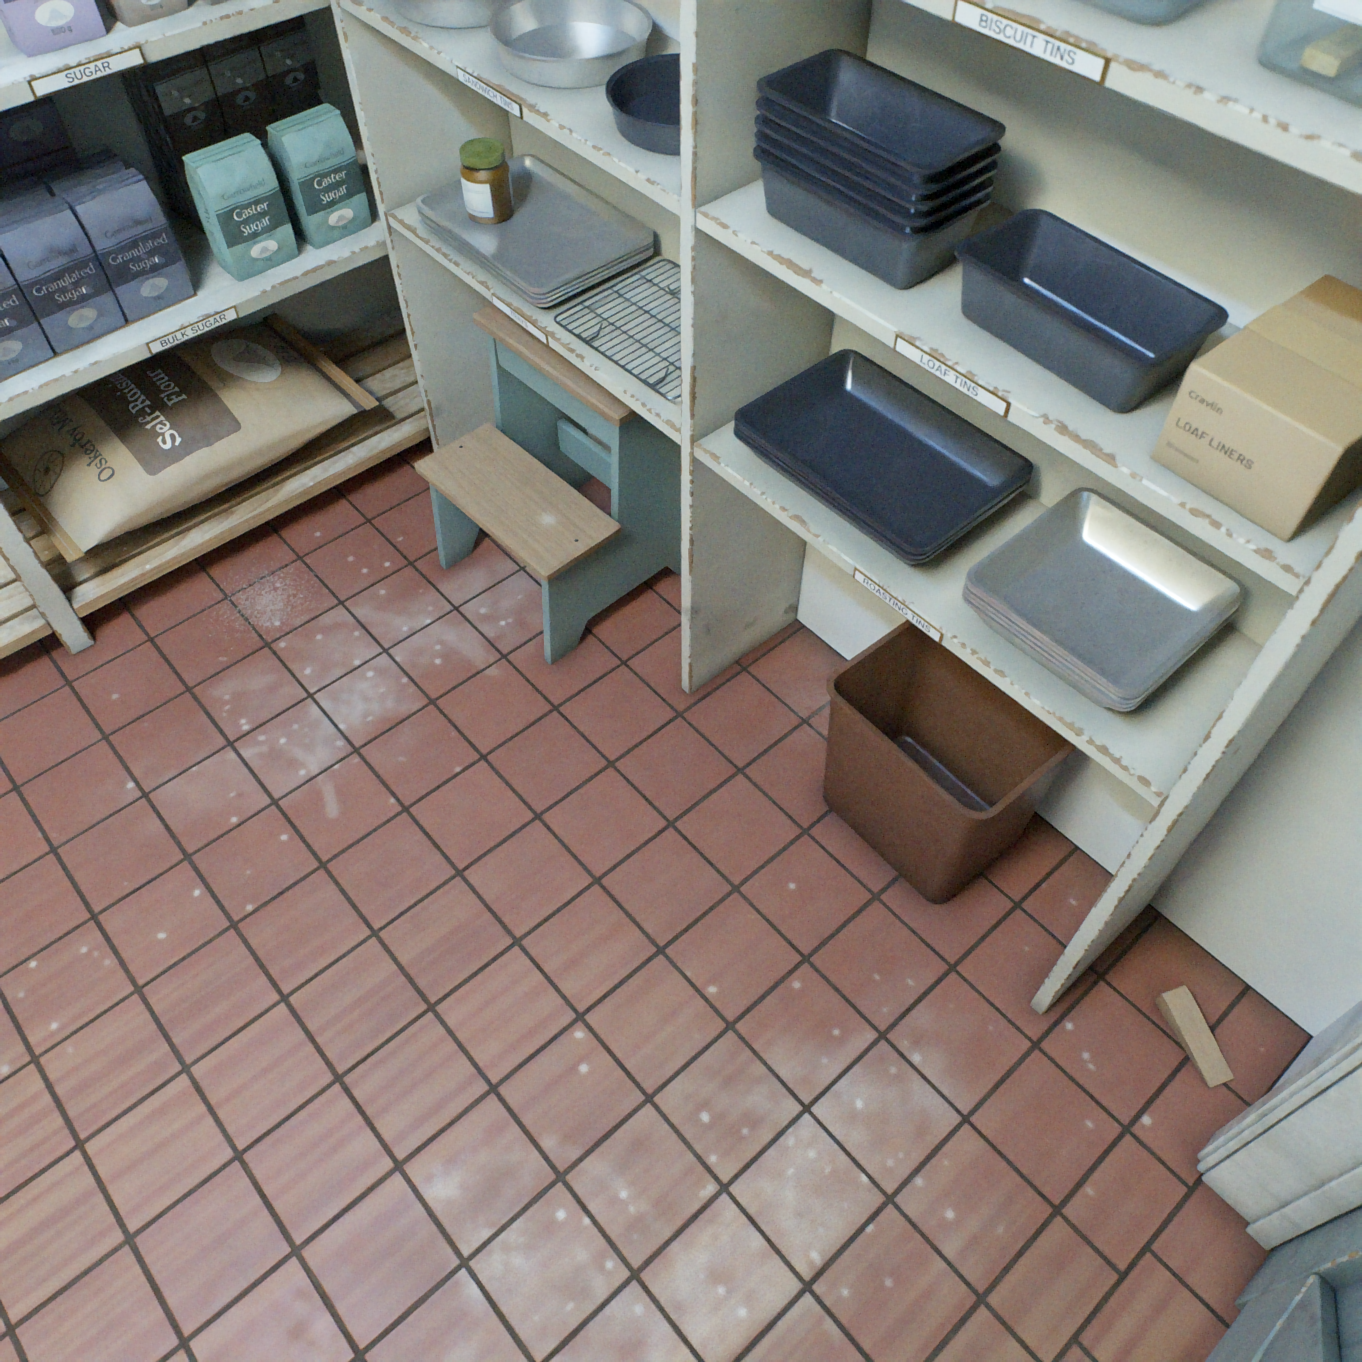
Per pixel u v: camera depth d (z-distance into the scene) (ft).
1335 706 4.060
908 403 4.748
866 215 3.529
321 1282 4.491
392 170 5.842
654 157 4.196
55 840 5.717
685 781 5.940
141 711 6.214
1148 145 3.480
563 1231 4.607
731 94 3.768
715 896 5.532
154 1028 5.122
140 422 6.336
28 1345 4.356
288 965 5.309
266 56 5.851
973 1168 4.759
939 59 3.884
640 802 5.861
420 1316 4.419
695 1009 5.181
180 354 6.699
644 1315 4.422
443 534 6.665
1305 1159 4.099
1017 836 5.601
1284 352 2.943
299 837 5.735
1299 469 2.826
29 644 6.506
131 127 6.184
